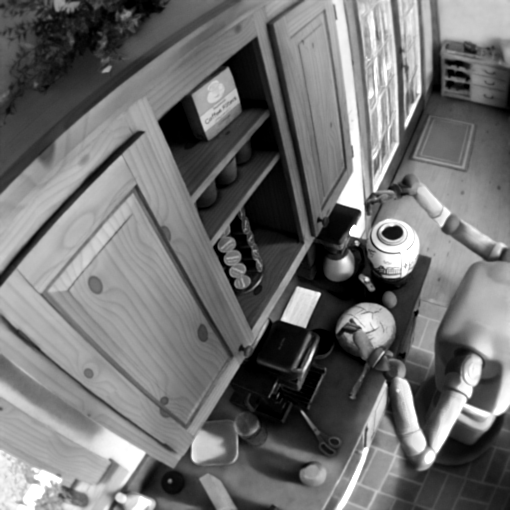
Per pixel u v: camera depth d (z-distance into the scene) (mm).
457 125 3716
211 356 951
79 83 589
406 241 1505
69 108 526
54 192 521
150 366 766
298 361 1246
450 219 1571
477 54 3436
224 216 944
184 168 878
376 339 1482
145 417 788
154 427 823
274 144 1066
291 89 949
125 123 594
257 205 1311
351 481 1376
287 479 1302
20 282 486
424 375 2305
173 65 631
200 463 1403
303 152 1087
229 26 717
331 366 1545
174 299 780
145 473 1366
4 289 466
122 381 706
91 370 634
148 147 624
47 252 514
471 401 1400
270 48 862
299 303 1757
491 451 1875
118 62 601
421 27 3306
